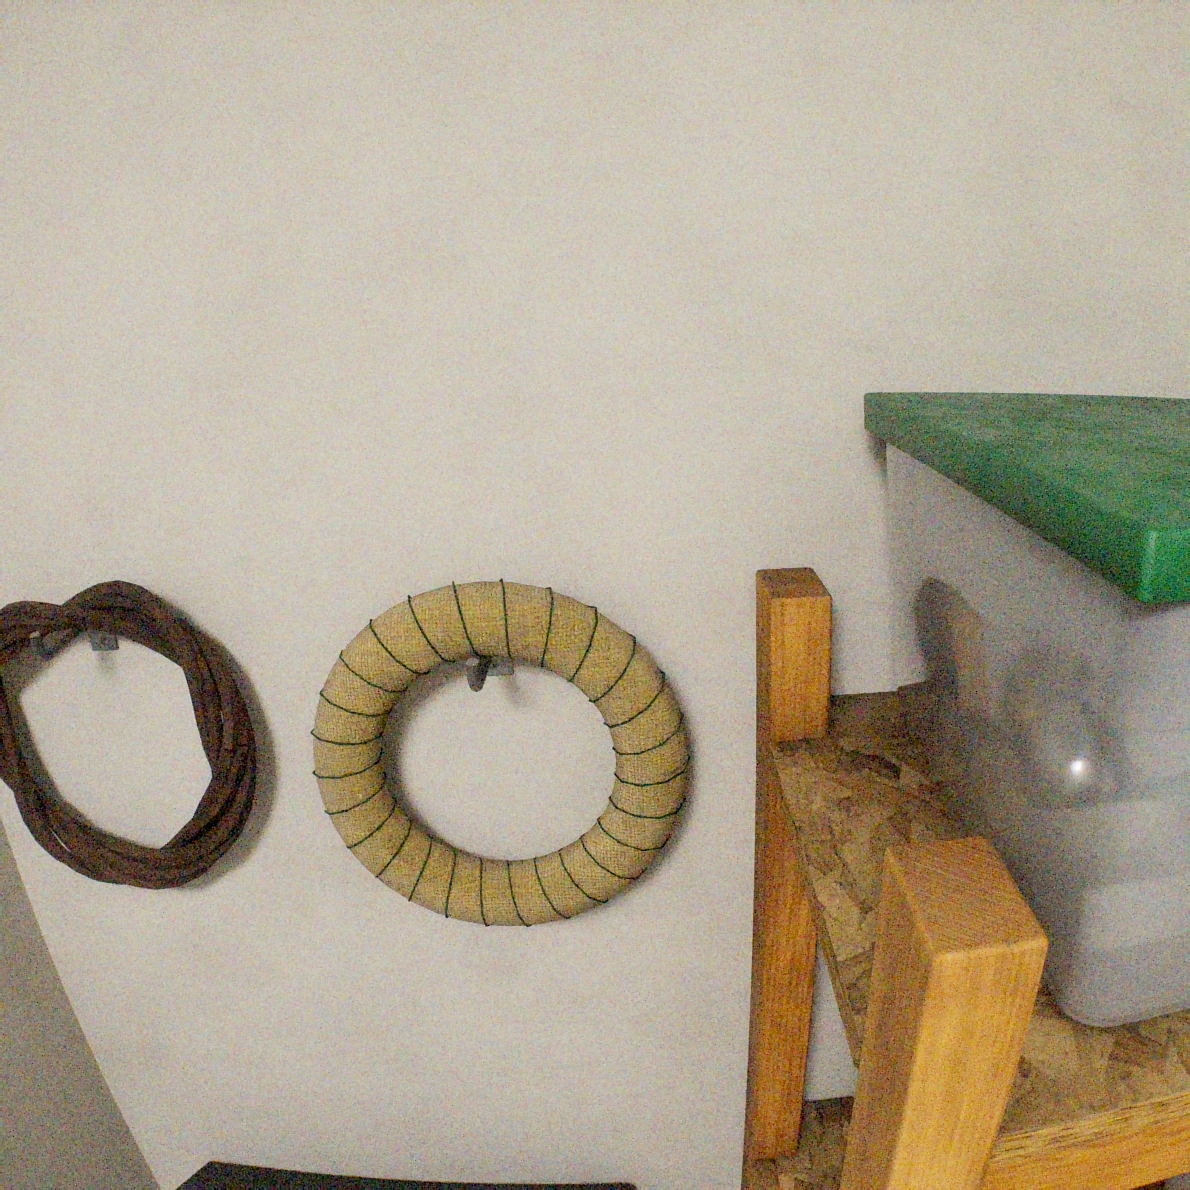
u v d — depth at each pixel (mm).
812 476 621
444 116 551
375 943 736
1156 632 651
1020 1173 296
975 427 422
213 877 721
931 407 493
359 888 720
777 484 622
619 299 587
